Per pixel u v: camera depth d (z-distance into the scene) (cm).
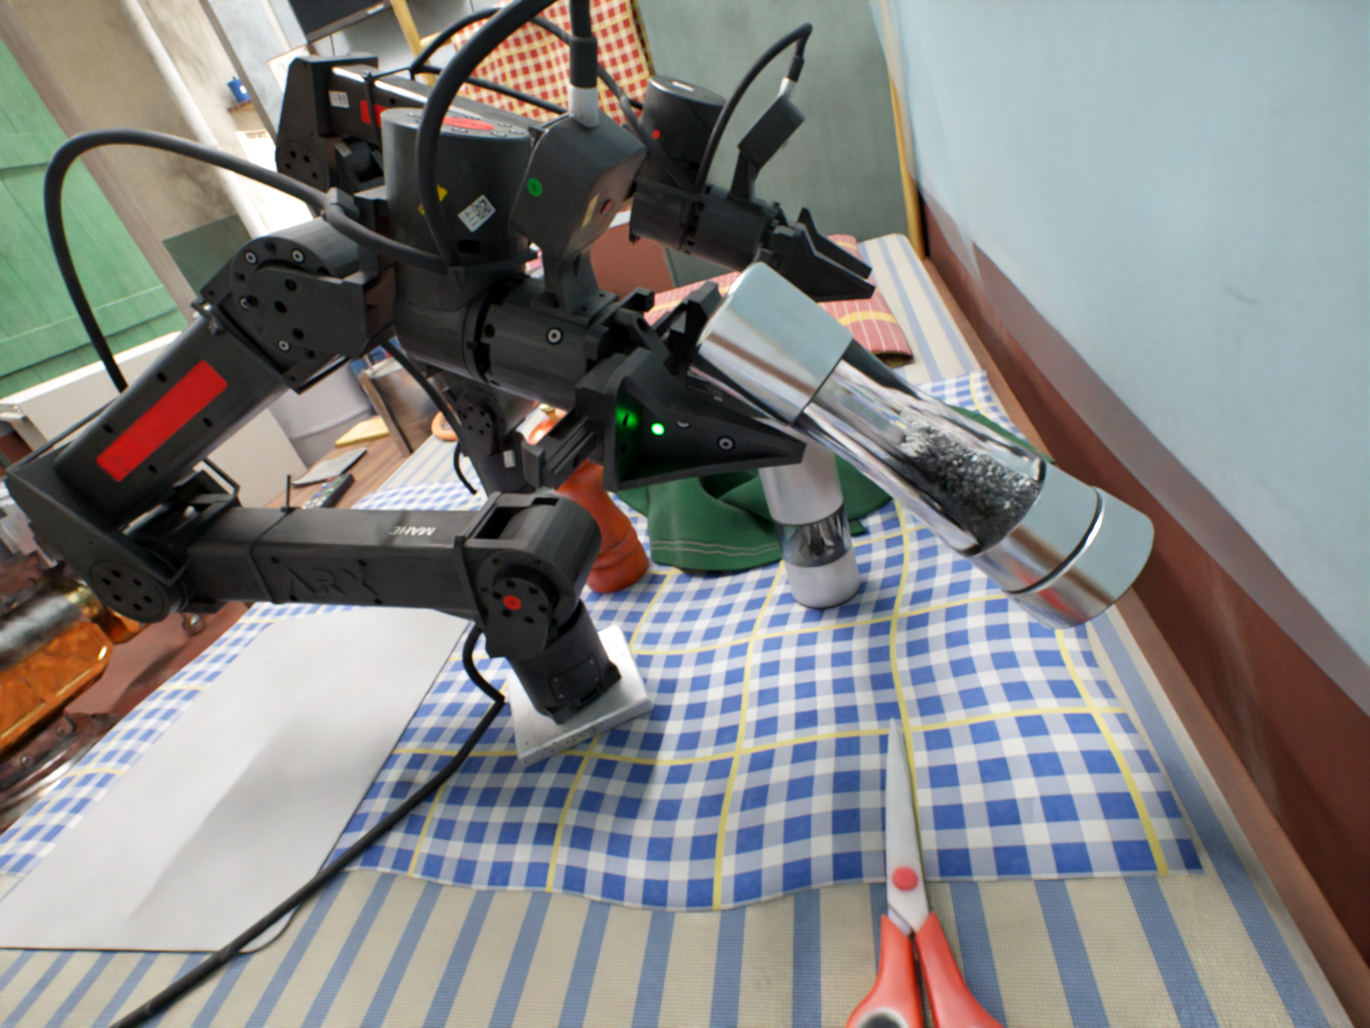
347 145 63.2
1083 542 26.7
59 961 42.9
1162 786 32.4
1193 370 42.5
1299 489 33.8
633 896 35.5
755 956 31.4
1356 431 29.1
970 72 87.7
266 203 397.9
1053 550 26.8
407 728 52.0
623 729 45.5
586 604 59.0
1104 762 34.2
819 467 44.3
